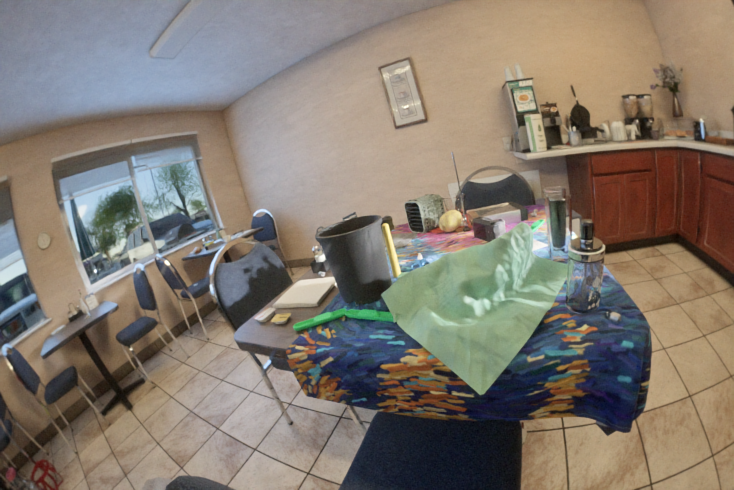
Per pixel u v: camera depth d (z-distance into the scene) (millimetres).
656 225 1348
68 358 1164
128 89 1469
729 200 571
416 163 2546
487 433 458
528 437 736
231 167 3312
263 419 1165
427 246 876
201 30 1304
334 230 689
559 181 2078
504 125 2100
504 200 1209
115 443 887
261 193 3394
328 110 2647
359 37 2216
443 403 395
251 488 755
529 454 667
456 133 2295
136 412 1209
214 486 166
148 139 2114
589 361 276
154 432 1046
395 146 2555
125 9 664
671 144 1061
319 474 820
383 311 565
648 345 256
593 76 1558
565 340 319
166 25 1038
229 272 961
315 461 889
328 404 1213
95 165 1578
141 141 2045
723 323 499
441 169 2479
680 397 452
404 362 402
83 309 1307
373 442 522
